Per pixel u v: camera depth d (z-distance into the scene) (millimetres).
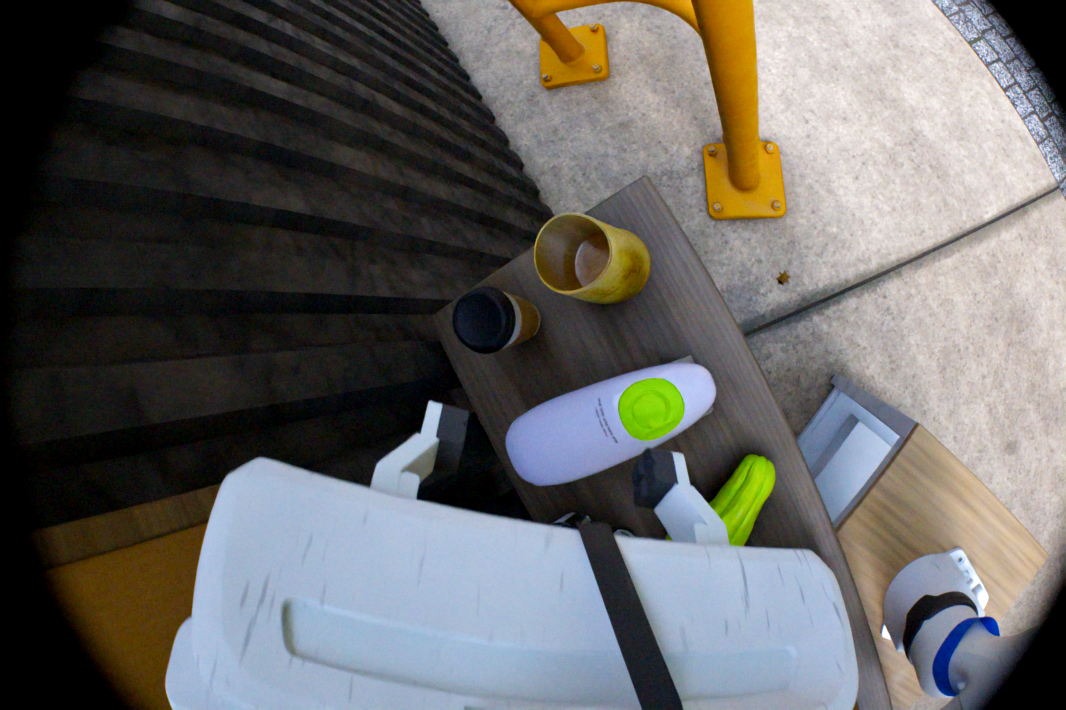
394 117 896
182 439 289
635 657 103
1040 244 988
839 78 1219
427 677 97
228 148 461
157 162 340
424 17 1595
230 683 75
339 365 464
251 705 74
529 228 1250
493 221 1072
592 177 1530
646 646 106
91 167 263
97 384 228
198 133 413
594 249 541
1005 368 1074
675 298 532
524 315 523
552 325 583
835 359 1298
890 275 1221
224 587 92
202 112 417
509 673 104
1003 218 1045
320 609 101
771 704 104
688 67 1394
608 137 1504
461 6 1674
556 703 99
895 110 1161
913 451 576
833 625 129
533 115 1589
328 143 629
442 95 1229
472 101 1473
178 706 71
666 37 1409
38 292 198
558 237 486
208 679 74
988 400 1102
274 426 380
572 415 442
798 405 1343
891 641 576
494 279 606
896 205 1196
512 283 598
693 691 110
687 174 1425
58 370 200
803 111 1277
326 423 435
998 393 1086
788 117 1297
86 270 243
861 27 1161
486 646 108
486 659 105
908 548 575
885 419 715
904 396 1219
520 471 483
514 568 125
